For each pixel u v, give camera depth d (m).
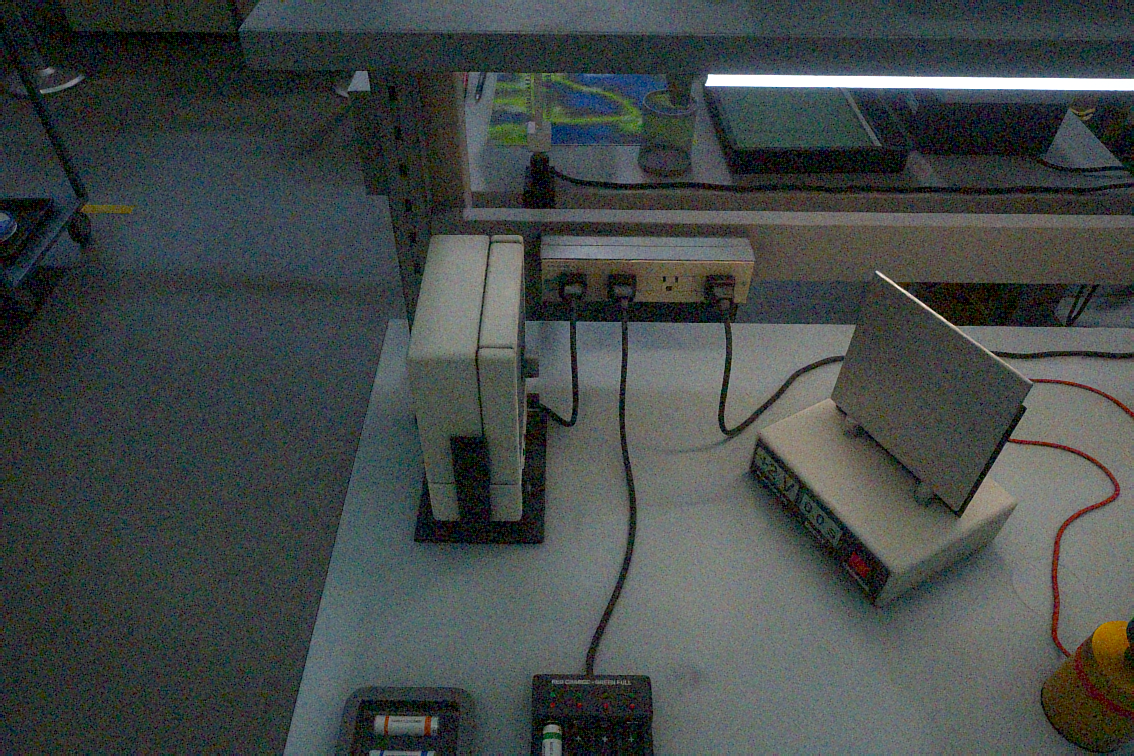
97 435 2.028
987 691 0.649
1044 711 0.636
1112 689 0.568
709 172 1.219
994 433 0.613
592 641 0.672
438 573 0.723
